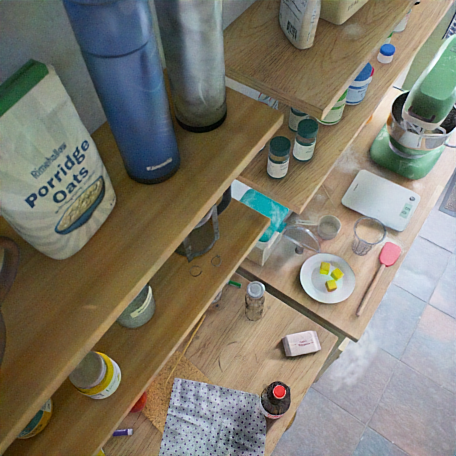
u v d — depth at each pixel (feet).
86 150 1.392
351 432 6.175
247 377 3.771
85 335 1.456
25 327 1.476
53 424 2.210
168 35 1.483
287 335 3.919
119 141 1.553
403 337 6.833
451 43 4.294
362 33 2.338
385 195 4.617
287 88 2.140
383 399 6.383
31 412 1.366
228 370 3.806
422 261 7.484
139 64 1.254
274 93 2.178
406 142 4.426
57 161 1.306
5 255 1.402
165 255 1.631
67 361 1.414
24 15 1.380
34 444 2.166
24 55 1.453
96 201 1.538
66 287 1.547
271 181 2.979
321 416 6.291
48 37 1.495
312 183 2.961
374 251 4.350
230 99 1.999
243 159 1.819
